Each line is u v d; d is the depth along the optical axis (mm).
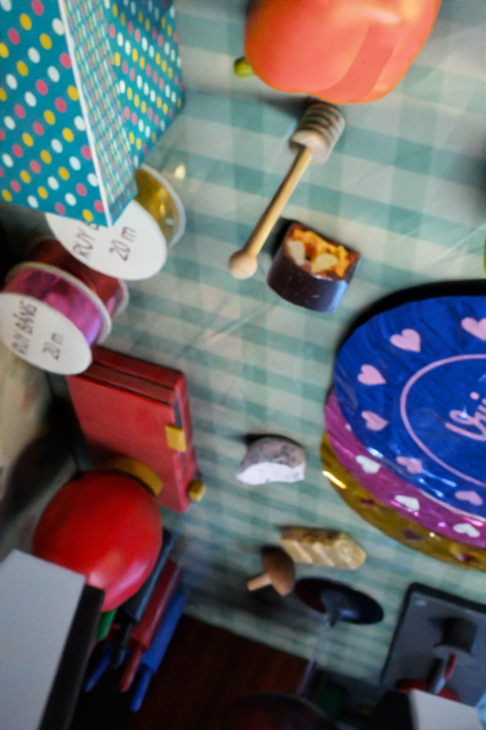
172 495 795
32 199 451
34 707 59
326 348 612
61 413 838
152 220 537
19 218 633
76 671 64
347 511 771
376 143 466
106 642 1037
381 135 461
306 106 465
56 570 73
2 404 733
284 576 856
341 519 786
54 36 363
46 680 62
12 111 407
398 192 486
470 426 592
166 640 1046
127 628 904
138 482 765
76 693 63
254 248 412
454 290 525
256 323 621
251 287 594
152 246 554
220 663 1094
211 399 717
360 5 329
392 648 940
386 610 896
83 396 719
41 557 712
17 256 670
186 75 479
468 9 388
